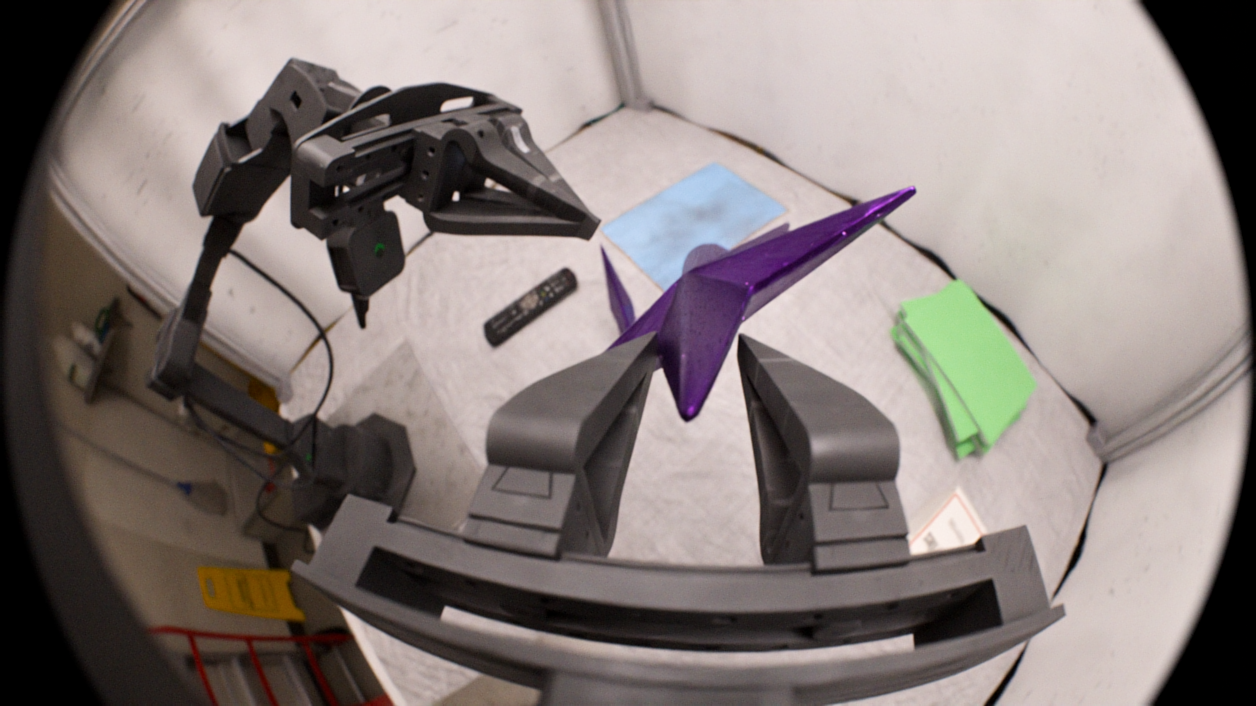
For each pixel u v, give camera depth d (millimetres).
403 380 671
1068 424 401
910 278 593
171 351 190
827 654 381
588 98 905
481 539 66
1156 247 144
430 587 81
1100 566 224
